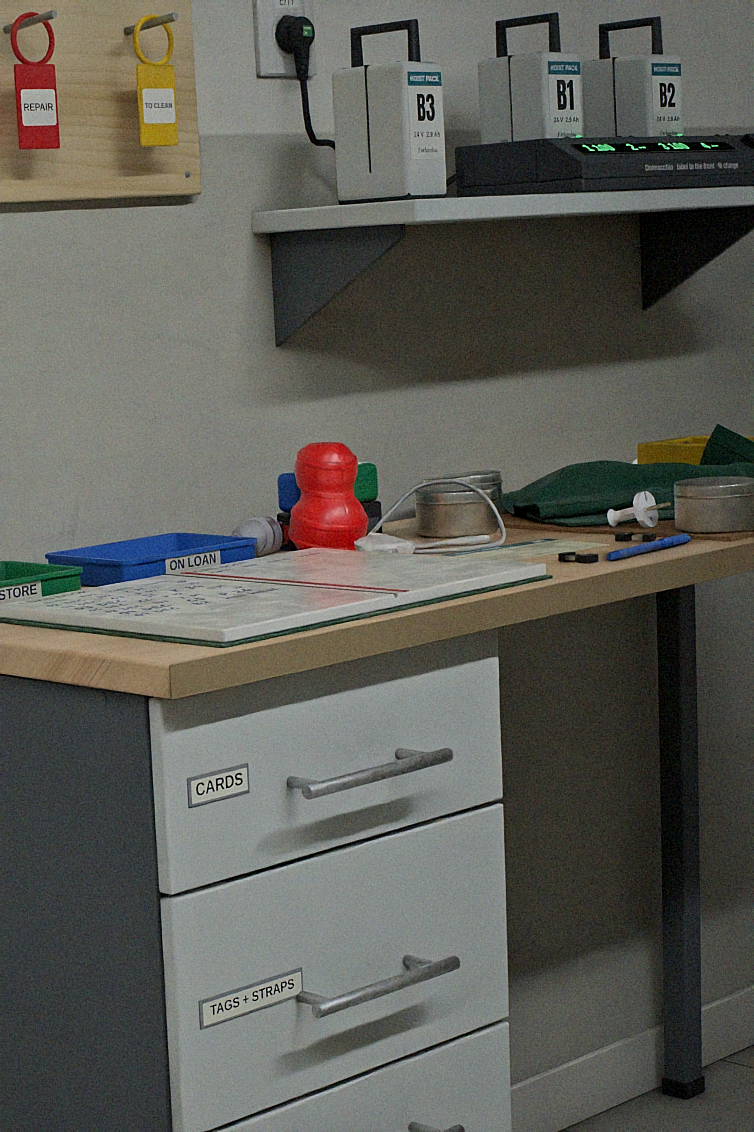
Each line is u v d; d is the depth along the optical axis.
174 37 2.334
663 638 2.872
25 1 2.215
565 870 2.849
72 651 1.867
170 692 1.779
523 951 2.811
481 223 2.662
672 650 2.864
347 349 2.542
